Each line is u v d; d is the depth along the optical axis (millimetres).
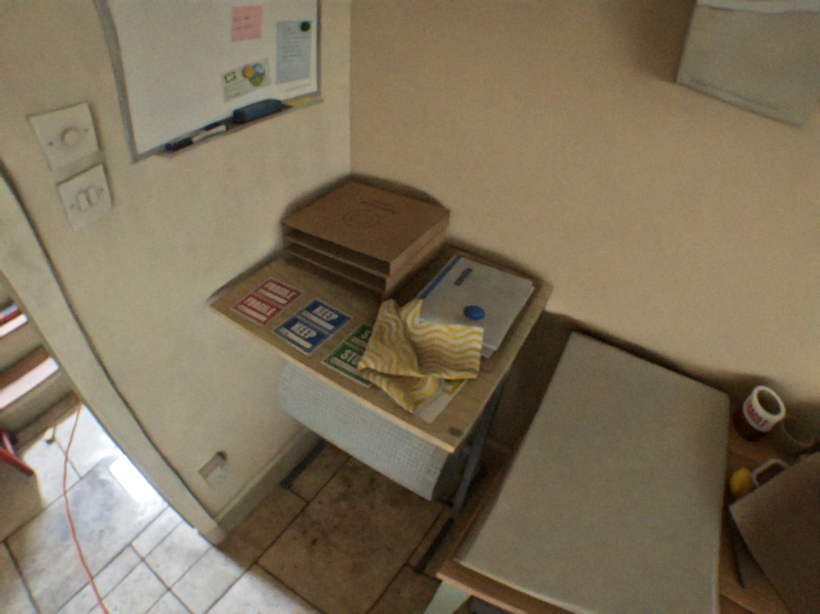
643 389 865
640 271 889
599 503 658
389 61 930
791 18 395
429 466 949
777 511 557
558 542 605
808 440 717
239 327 842
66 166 500
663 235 814
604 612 497
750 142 595
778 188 602
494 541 610
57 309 556
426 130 992
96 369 668
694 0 521
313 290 935
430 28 828
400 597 1169
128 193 633
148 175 656
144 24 495
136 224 675
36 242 486
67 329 585
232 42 663
